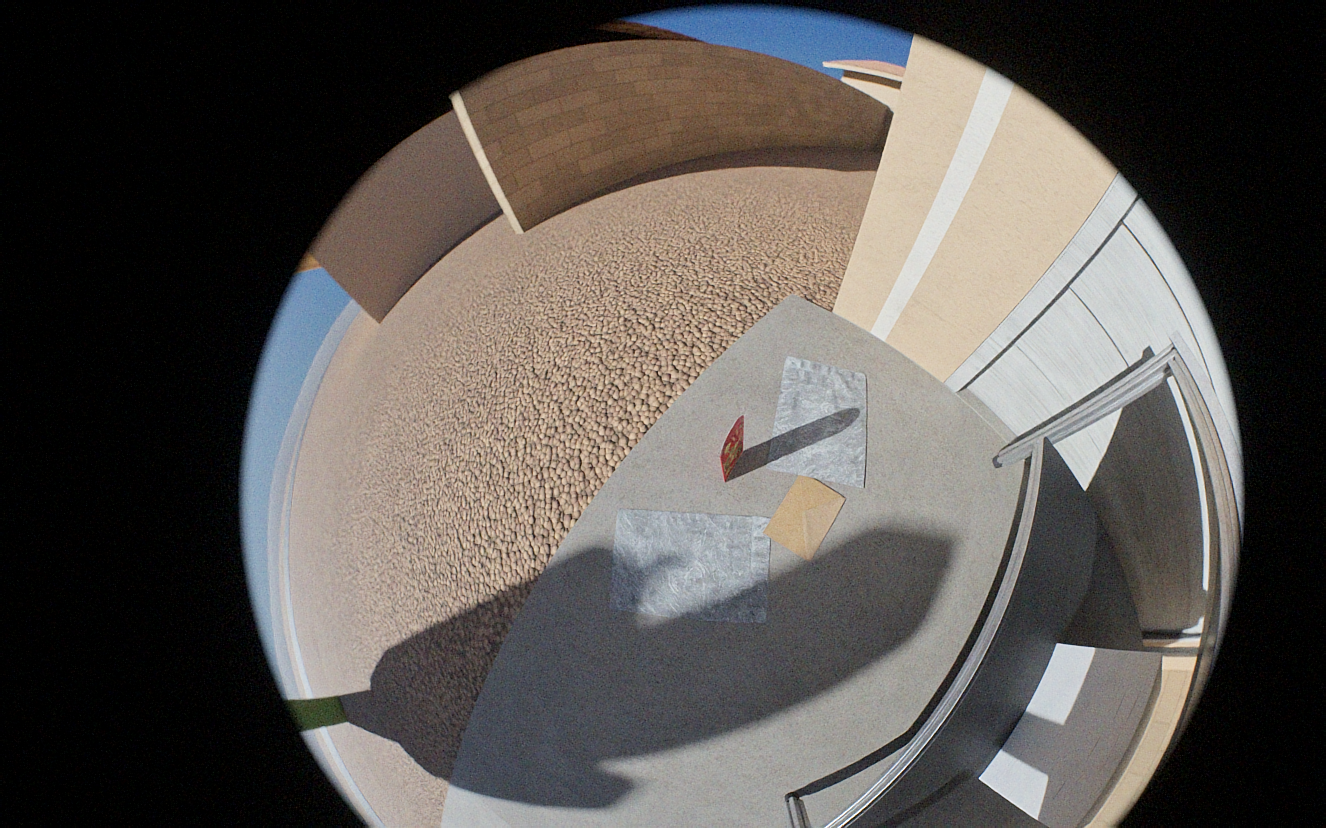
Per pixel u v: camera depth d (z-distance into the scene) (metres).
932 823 0.229
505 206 0.892
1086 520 0.393
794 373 0.722
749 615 0.584
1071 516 0.396
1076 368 0.344
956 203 0.251
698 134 1.330
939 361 0.680
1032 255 0.221
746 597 0.593
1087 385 0.339
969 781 0.257
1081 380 0.350
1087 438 0.436
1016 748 0.235
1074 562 0.368
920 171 0.230
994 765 0.249
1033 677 0.311
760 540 0.622
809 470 0.657
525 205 1.002
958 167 0.164
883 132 2.334
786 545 0.618
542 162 0.727
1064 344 0.334
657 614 0.581
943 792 0.258
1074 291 0.206
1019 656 0.328
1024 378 0.526
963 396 0.726
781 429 0.681
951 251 0.371
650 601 0.586
